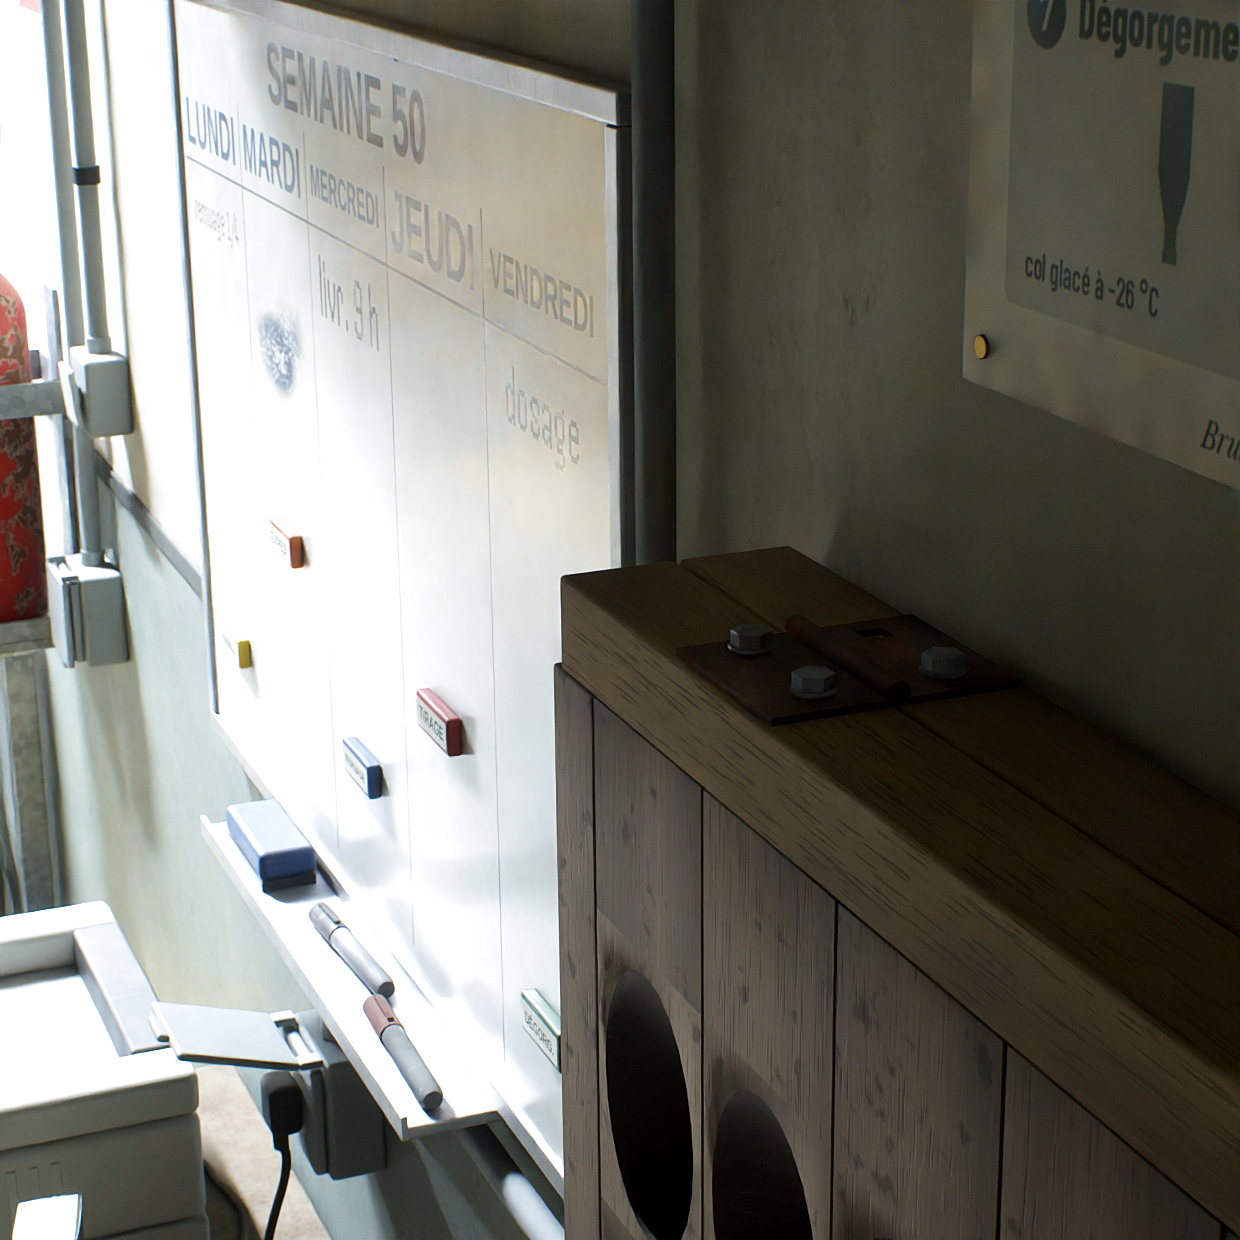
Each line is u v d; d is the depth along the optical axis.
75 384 2.366
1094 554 0.858
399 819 1.644
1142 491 0.826
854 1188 0.830
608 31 1.194
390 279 1.511
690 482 1.172
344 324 1.616
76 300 2.481
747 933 0.885
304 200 1.667
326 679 1.773
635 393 1.141
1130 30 0.792
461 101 1.351
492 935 1.489
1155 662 0.832
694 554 1.178
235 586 2.001
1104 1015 0.670
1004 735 0.842
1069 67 0.827
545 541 1.317
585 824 1.026
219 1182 2.086
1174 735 0.827
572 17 1.234
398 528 1.562
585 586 1.002
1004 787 0.799
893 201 0.957
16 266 2.914
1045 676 0.898
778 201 1.049
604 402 1.214
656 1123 1.047
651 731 0.946
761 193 1.063
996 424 0.907
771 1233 0.952
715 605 0.977
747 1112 0.918
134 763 2.614
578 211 1.214
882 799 0.790
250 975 2.215
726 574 1.015
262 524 1.891
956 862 0.744
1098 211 0.822
